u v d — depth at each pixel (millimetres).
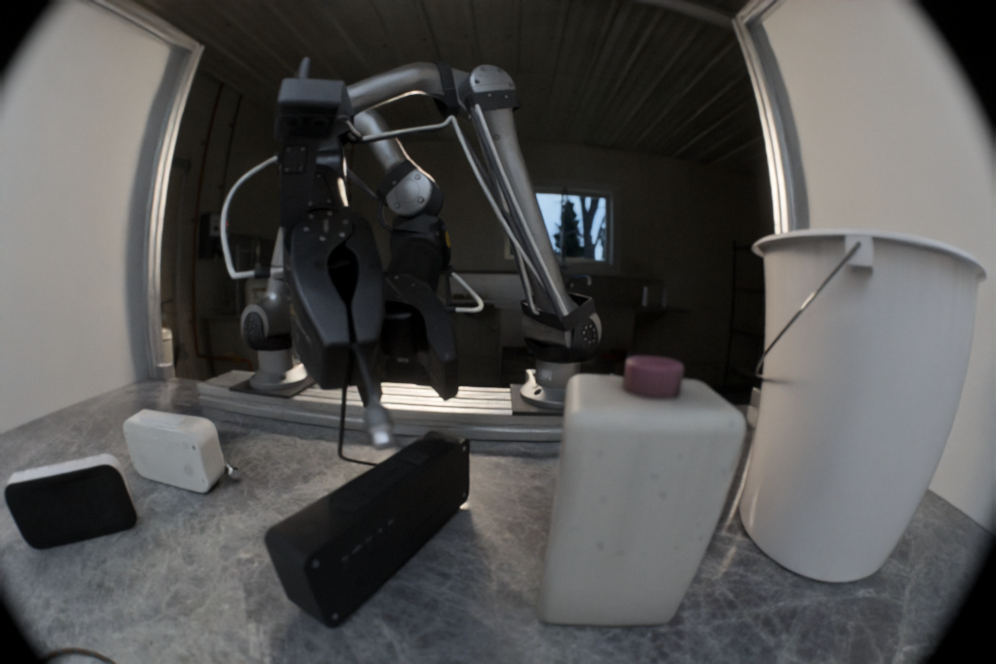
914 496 89
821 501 154
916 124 122
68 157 255
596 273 3163
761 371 2941
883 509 106
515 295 3190
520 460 424
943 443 76
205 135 1449
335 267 239
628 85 1796
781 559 177
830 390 159
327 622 152
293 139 197
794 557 165
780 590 151
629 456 147
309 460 387
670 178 2966
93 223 386
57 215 273
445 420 480
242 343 1690
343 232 244
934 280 77
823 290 162
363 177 3149
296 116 173
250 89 1609
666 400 161
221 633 122
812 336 176
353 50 1448
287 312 526
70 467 131
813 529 155
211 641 112
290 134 188
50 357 294
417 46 1511
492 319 3284
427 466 260
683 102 1839
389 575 214
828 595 119
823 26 212
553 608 169
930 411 84
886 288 111
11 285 173
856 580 114
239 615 144
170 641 92
